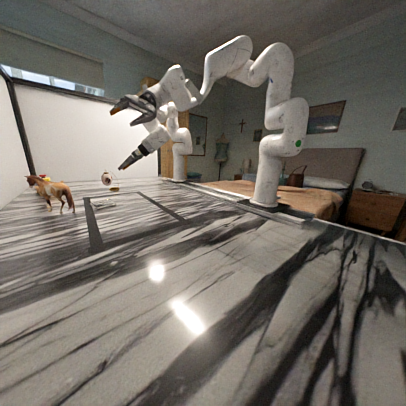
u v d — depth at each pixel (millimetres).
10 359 185
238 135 3751
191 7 1896
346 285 311
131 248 410
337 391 168
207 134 3812
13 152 900
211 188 1073
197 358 191
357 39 2089
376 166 2118
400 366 190
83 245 417
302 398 162
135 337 211
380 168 2093
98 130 1347
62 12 1907
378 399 163
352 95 2198
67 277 309
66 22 1947
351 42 2135
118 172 1530
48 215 605
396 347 209
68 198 583
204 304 262
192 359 190
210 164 4132
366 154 2174
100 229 507
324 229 559
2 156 755
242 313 248
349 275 338
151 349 199
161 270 336
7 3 1657
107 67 2306
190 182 1282
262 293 286
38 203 740
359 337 220
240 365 186
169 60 2821
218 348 202
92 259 363
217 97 3719
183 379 173
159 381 171
